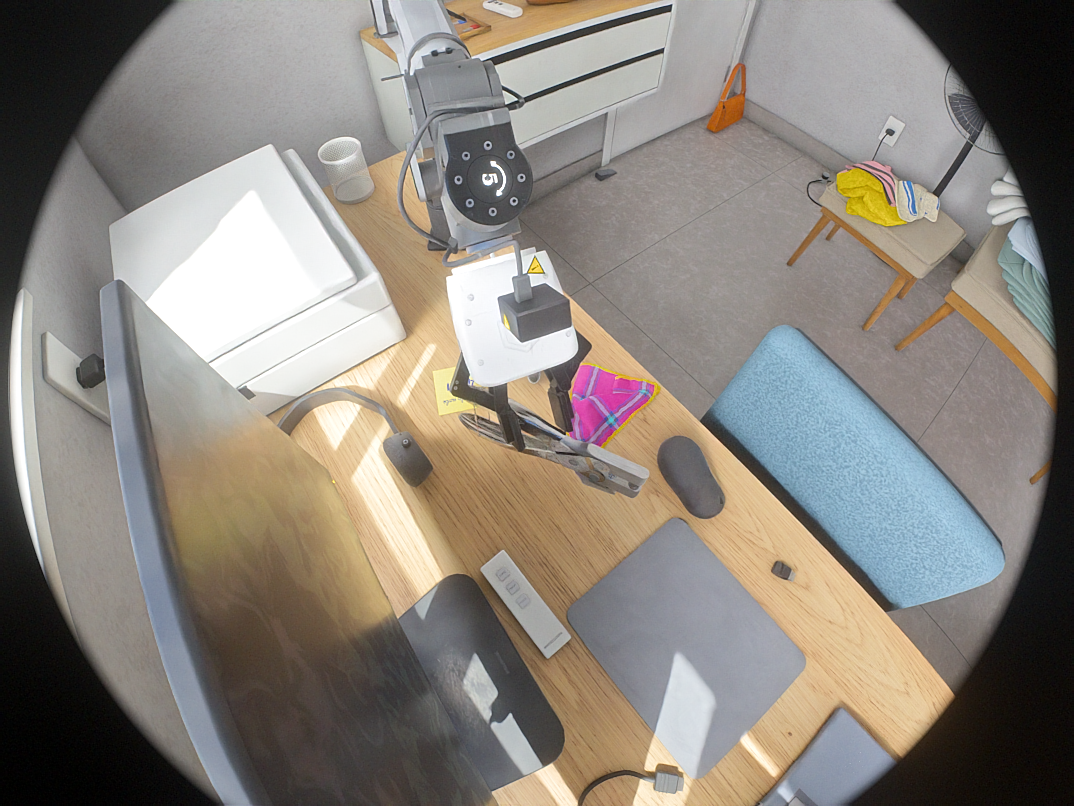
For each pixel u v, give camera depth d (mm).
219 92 991
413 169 672
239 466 267
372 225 846
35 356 403
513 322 318
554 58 1168
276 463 339
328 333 604
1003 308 1165
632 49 1303
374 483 599
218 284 554
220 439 260
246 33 933
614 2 1159
